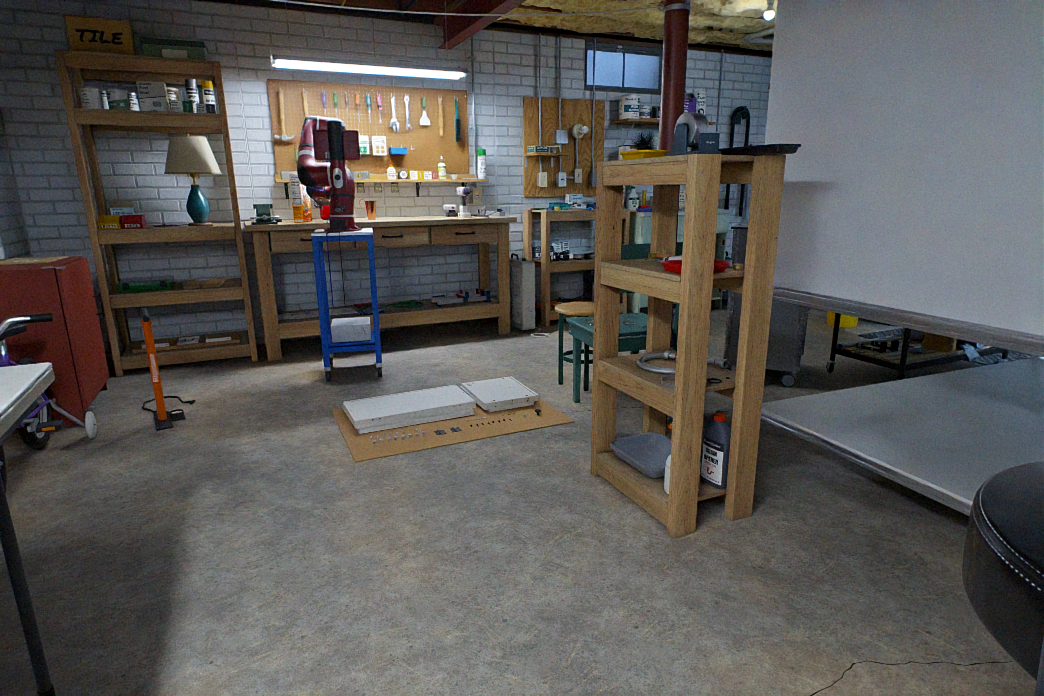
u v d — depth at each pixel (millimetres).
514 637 1548
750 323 1896
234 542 1980
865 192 1919
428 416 2980
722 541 1956
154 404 3272
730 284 2013
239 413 3125
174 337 4244
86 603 1698
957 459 1994
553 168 5143
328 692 1387
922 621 1593
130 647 1532
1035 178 1495
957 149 1654
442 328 4977
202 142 3792
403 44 4462
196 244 4205
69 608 1679
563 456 2584
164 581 1788
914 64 1738
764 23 4759
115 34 3496
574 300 5417
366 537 1999
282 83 4174
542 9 4316
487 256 4994
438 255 4930
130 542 1989
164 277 4169
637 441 2412
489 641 1535
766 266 1870
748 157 1795
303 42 4192
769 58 5824
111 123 3473
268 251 3931
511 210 5096
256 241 3889
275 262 4435
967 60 1609
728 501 2071
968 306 1669
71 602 1703
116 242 3611
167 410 3180
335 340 3635
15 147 3697
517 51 4814
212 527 2070
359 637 1554
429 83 4594
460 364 3952
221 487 2348
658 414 2458
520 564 1847
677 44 2245
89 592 1744
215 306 4339
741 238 3372
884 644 1515
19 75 3630
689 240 1737
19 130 3686
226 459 2592
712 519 2085
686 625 1584
